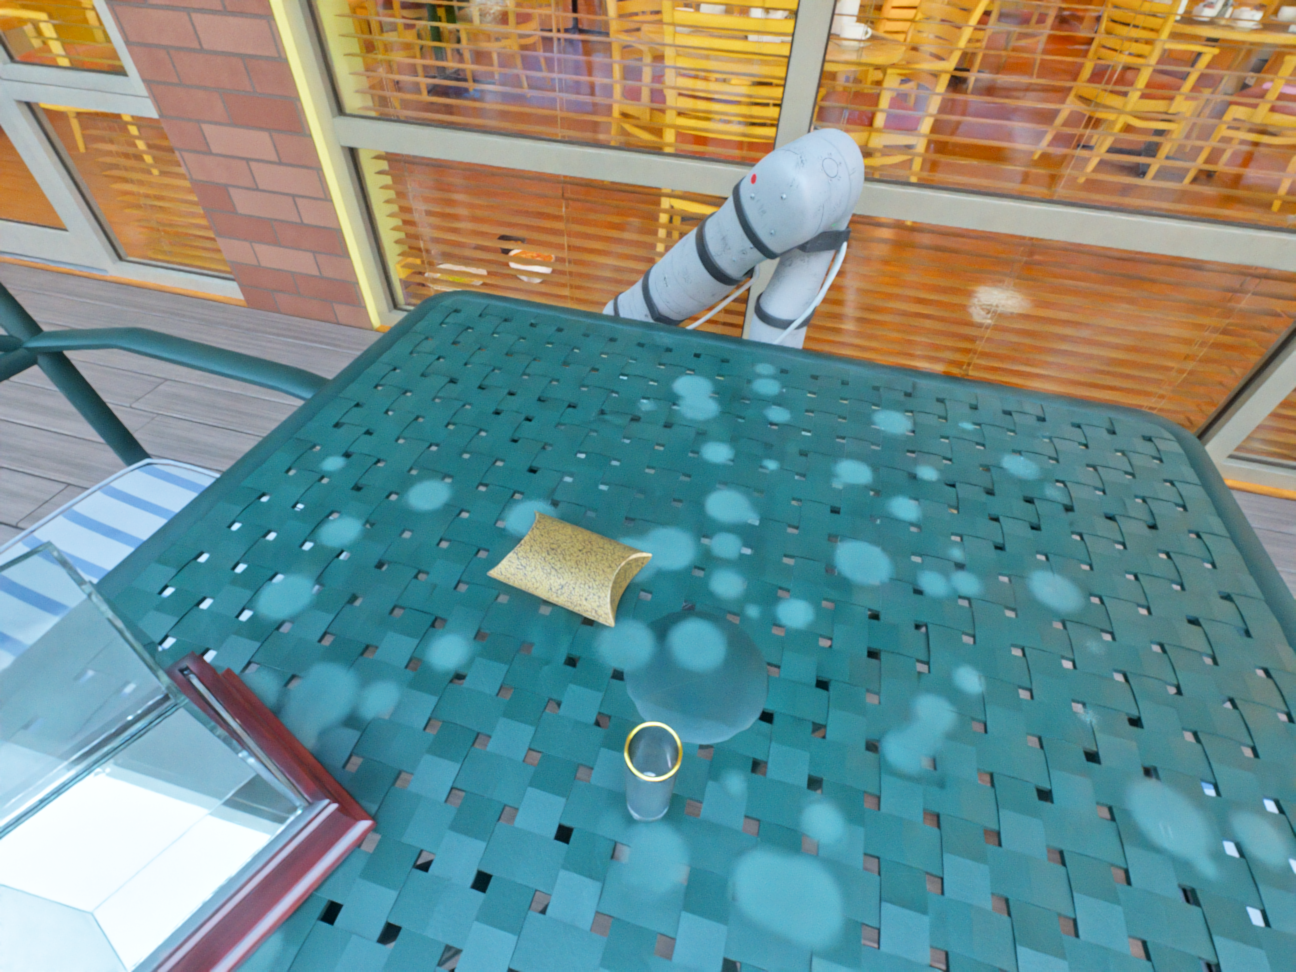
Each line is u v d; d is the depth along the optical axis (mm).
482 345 691
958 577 474
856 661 421
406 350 678
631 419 611
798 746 377
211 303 2140
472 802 348
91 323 2017
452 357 671
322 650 412
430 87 4284
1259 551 508
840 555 486
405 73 4776
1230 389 1640
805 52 1265
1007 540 507
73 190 2046
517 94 4435
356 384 628
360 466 541
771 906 315
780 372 707
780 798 355
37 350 784
